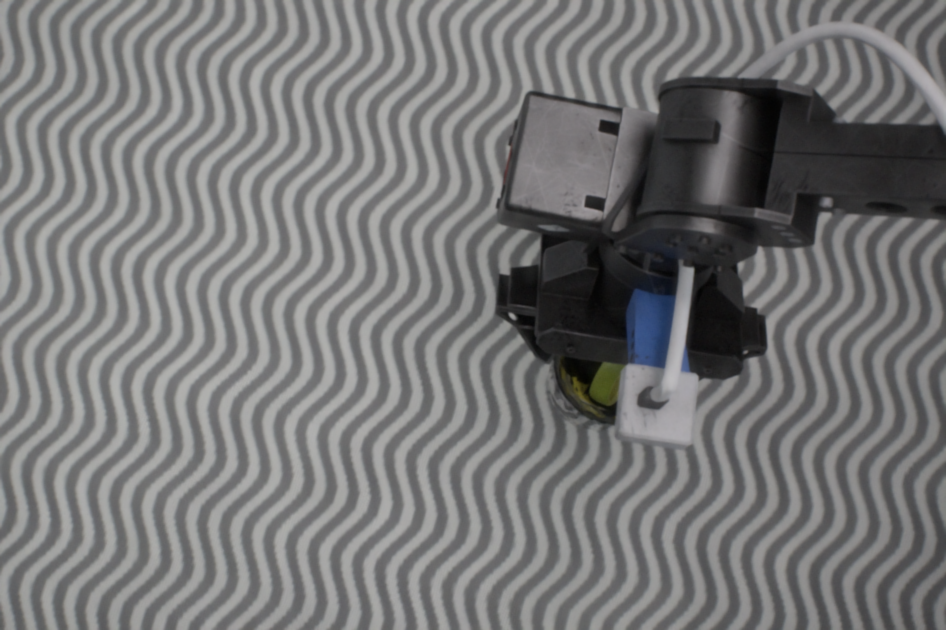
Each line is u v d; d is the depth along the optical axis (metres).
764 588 0.950
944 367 0.970
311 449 0.964
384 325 0.975
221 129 0.994
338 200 0.987
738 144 0.610
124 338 0.975
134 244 0.984
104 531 0.958
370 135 0.993
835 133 0.594
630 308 0.737
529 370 0.971
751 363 0.971
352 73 0.999
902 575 0.951
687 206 0.606
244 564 0.954
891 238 0.982
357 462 0.963
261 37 1.003
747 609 0.949
